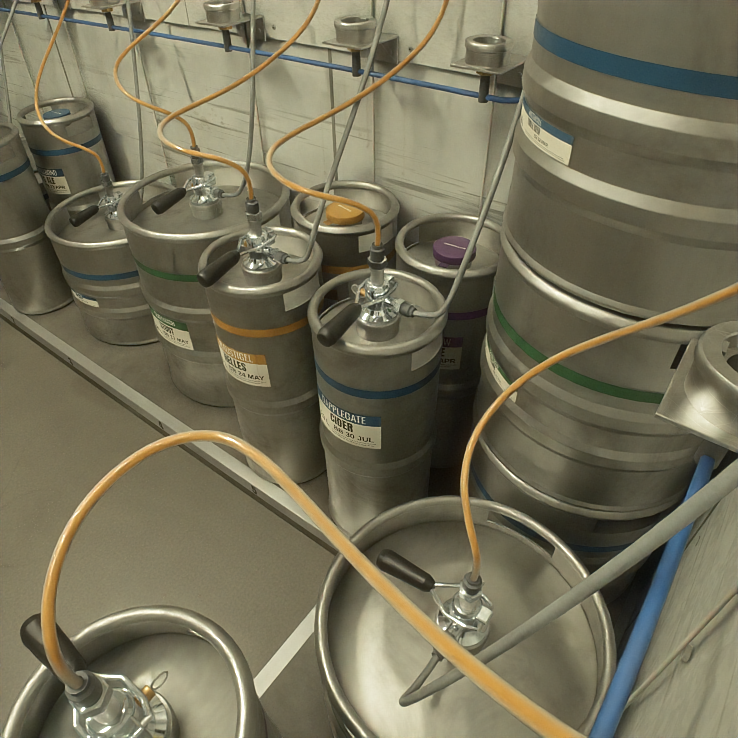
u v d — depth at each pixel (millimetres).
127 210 1365
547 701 735
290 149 1409
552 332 722
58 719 543
